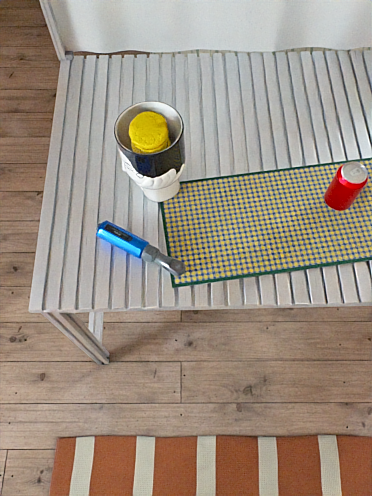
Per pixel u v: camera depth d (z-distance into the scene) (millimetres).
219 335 1716
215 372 1658
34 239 1888
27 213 1941
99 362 1619
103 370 1661
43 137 2113
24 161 2055
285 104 1183
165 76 1225
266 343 1703
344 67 1238
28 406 1608
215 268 984
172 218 1036
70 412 1600
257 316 1747
